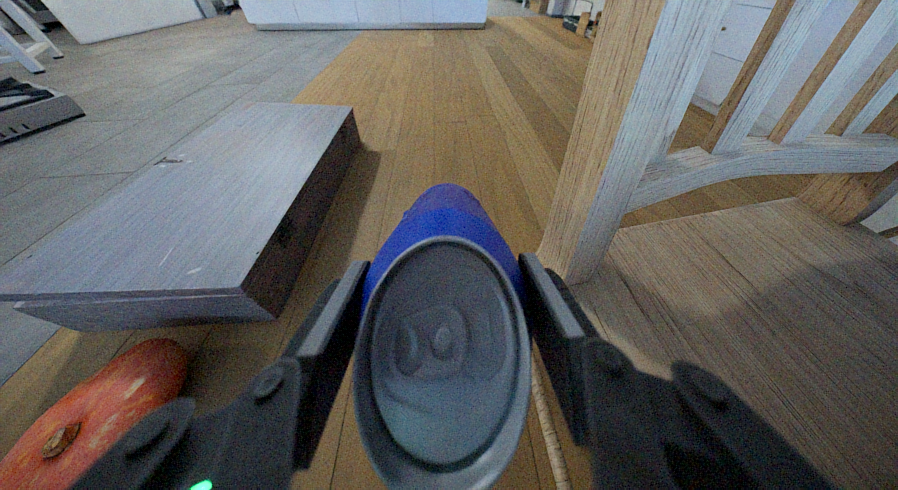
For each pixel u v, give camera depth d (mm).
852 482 120
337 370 62
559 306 66
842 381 150
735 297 187
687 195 709
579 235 162
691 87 155
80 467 274
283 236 452
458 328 66
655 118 125
